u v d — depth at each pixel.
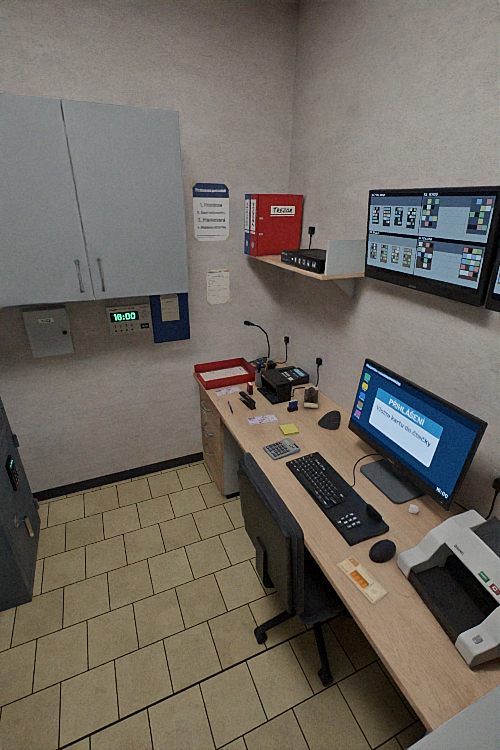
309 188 1.977
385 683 1.487
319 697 1.443
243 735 1.337
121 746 1.307
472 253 1.104
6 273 1.502
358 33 1.494
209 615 1.723
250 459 1.376
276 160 2.075
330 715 1.392
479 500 1.325
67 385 2.127
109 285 1.677
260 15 1.769
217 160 1.955
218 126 1.891
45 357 2.017
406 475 1.359
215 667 1.531
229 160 1.978
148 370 2.288
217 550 2.044
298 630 1.667
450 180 1.231
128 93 1.691
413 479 1.331
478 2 1.065
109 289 1.684
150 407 2.399
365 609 1.017
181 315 2.221
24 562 1.760
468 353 1.272
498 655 0.901
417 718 1.387
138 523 2.208
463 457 1.144
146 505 2.338
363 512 1.306
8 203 1.413
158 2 1.604
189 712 1.396
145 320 2.117
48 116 1.356
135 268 1.691
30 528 1.762
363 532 1.232
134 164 1.524
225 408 1.994
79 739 1.322
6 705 1.408
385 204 1.365
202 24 1.695
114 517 2.247
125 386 2.271
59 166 1.428
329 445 1.701
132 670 1.518
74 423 2.238
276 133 2.017
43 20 1.488
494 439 1.235
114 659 1.554
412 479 1.335
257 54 1.830
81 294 1.646
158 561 1.977
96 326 2.057
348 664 1.547
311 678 1.500
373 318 1.681
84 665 1.532
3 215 1.422
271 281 2.373
